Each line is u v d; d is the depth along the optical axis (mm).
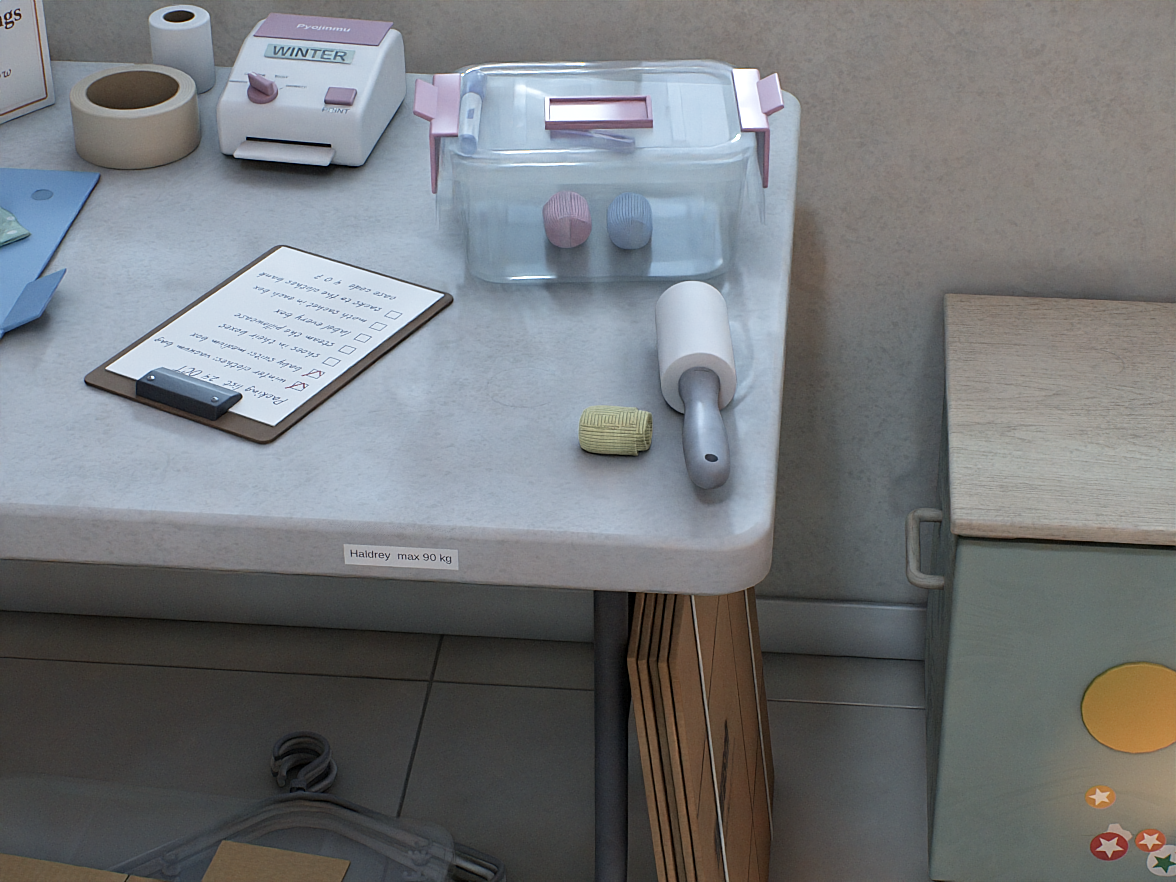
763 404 1789
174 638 2806
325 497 1695
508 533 1661
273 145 2090
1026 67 2395
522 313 1898
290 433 1761
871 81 2417
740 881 2198
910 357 2574
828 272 2531
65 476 1718
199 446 1748
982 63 2397
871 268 2524
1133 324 2433
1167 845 2347
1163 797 2319
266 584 2794
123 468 1726
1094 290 2513
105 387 1807
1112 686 2253
